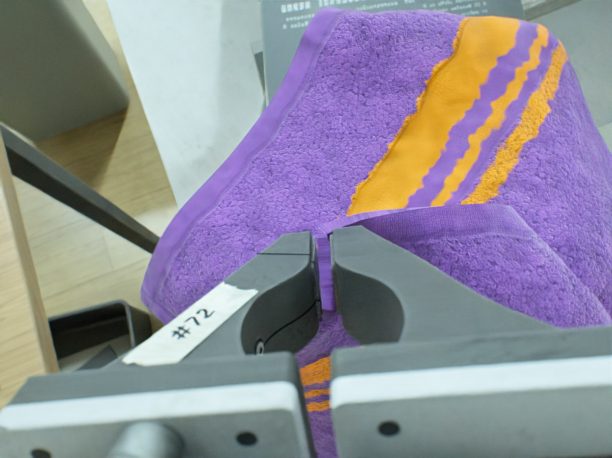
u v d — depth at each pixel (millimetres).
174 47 450
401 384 58
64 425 60
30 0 989
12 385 467
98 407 62
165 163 417
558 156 160
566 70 176
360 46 171
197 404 60
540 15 320
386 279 99
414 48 168
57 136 1444
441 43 167
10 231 512
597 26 437
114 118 1453
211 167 414
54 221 1368
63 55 1160
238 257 166
